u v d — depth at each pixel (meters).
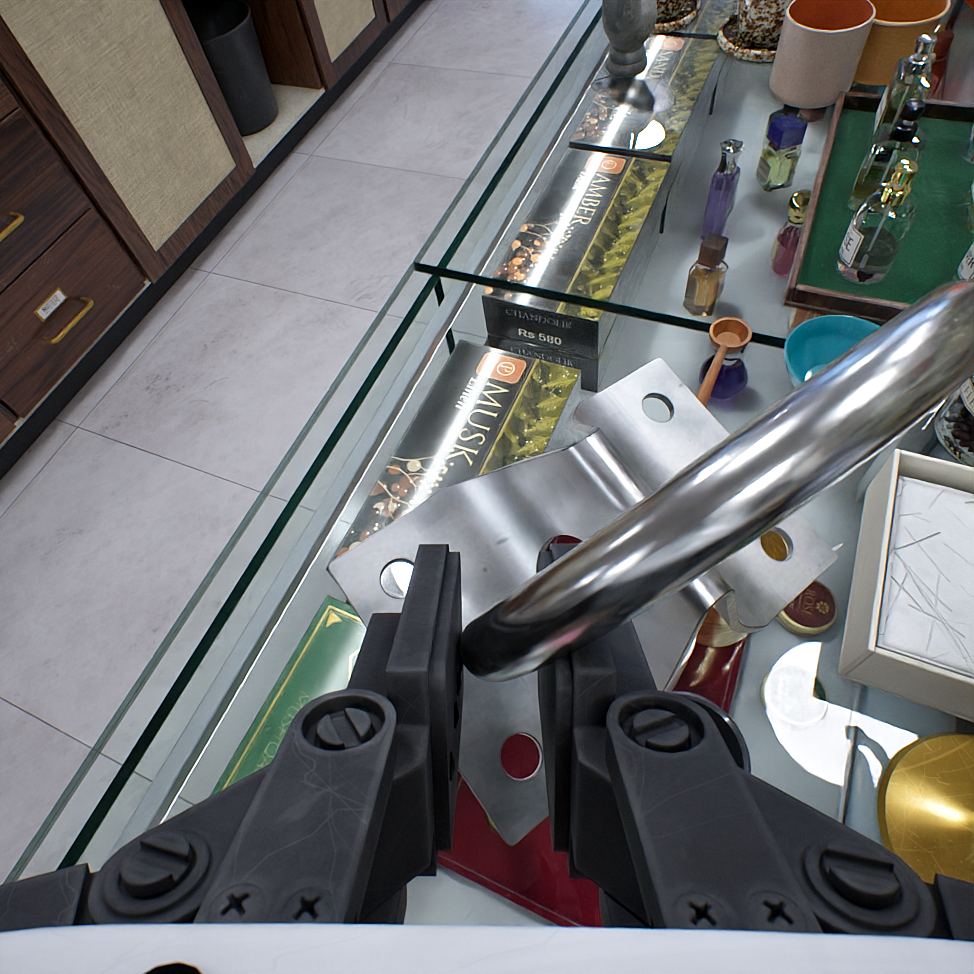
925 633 0.372
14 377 1.583
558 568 0.081
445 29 2.684
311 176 2.247
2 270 1.491
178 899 0.062
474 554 0.161
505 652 0.088
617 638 0.102
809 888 0.062
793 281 0.546
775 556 0.376
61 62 1.491
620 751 0.072
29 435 1.733
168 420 1.736
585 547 0.079
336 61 2.324
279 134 2.195
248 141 2.194
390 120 2.373
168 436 1.707
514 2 2.736
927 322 0.075
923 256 0.564
